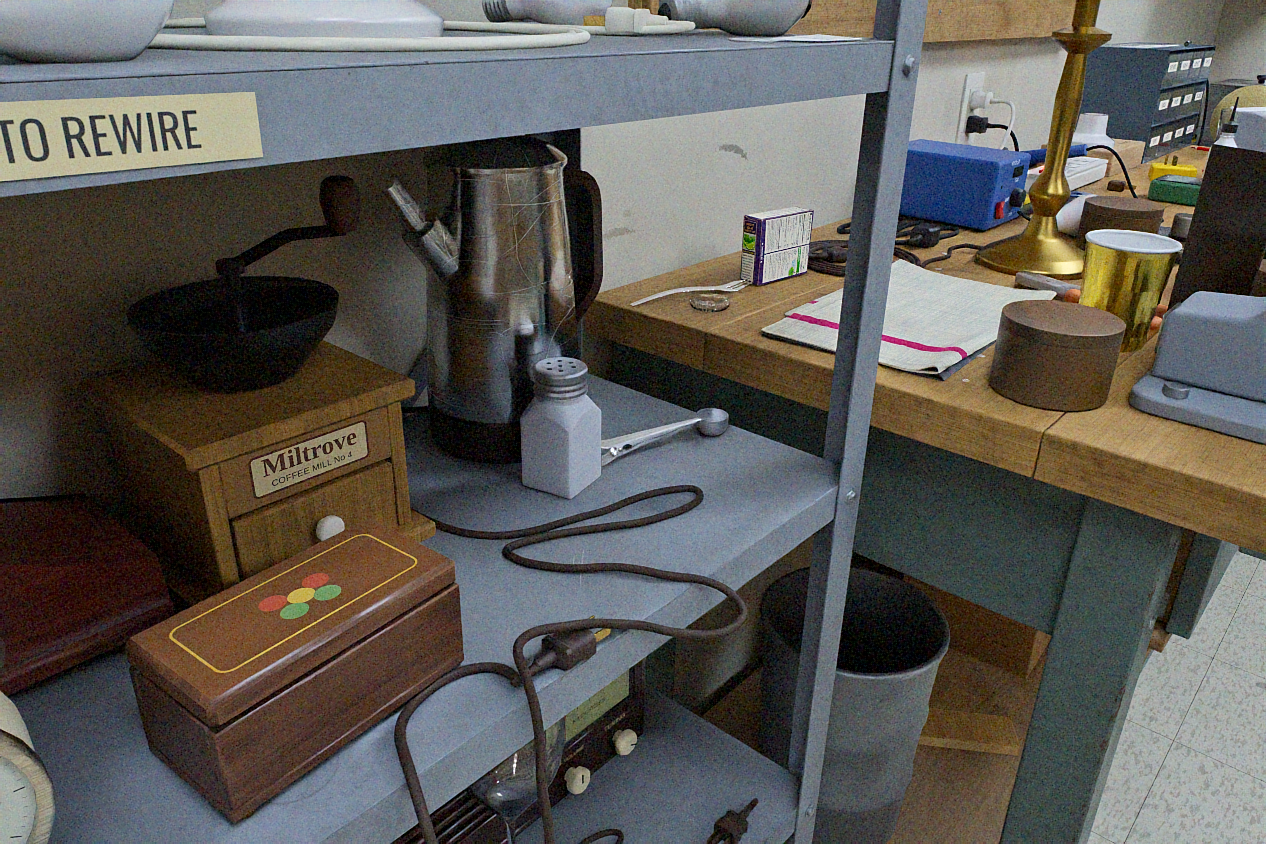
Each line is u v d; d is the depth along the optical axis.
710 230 1.098
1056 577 0.740
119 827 0.412
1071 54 1.000
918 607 1.144
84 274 0.599
